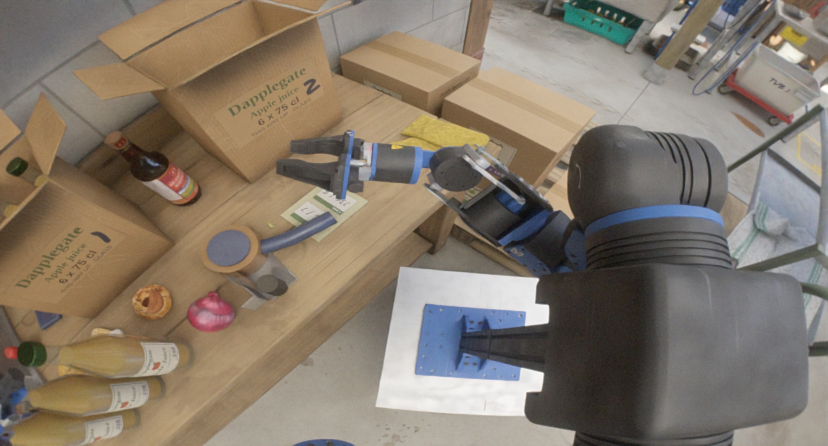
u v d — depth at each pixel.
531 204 0.440
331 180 0.339
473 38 1.438
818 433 0.947
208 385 0.500
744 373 0.114
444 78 0.868
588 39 2.165
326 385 1.205
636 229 0.189
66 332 0.526
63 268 0.418
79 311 0.496
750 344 0.120
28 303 0.388
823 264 0.472
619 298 0.157
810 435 0.951
